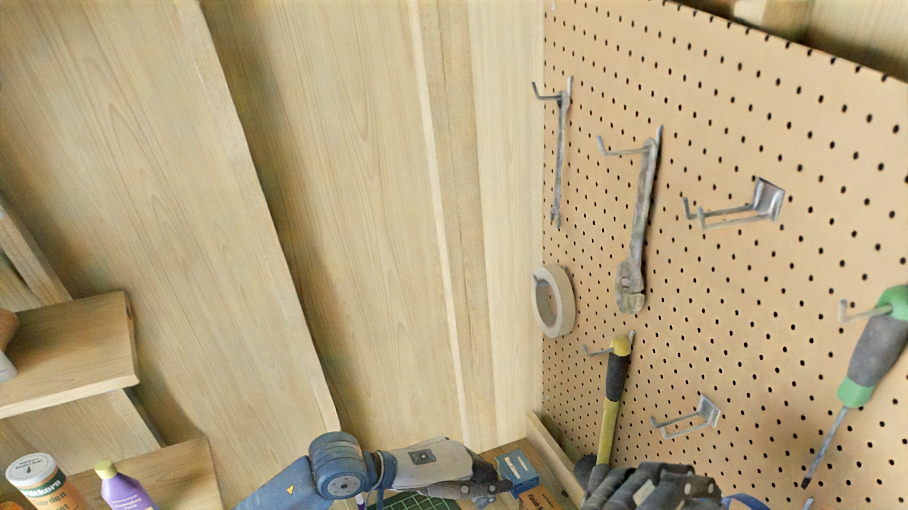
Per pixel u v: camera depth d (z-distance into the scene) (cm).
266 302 136.8
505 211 128.9
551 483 131.3
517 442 139.7
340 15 108.8
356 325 151.1
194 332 133.7
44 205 107.1
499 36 105.7
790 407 62.5
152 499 126.0
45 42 94.1
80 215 110.5
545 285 100.9
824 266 52.9
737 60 53.6
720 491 54.9
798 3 53.2
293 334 138.7
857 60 52.3
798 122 50.4
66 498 115.8
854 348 49.4
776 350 61.5
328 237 133.7
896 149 44.0
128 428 135.2
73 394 97.0
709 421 74.8
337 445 89.7
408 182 133.9
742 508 76.0
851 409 55.6
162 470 137.2
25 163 102.3
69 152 104.0
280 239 129.3
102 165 107.2
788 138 51.7
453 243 142.3
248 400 150.9
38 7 91.4
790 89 50.0
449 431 190.6
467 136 127.6
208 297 130.2
